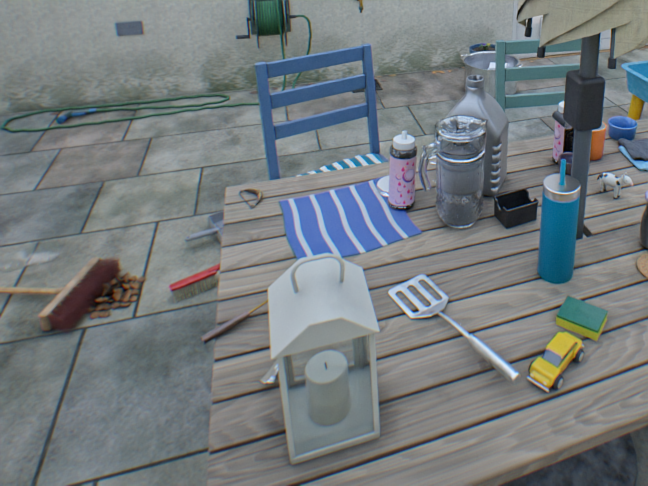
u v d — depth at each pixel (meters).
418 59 4.327
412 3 4.189
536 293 1.087
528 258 1.186
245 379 0.873
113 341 1.796
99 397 1.595
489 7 4.441
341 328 0.708
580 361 0.934
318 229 1.254
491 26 4.493
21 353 1.719
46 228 2.334
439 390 0.872
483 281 1.115
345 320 0.707
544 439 0.798
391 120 3.509
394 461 0.758
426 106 3.731
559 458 0.789
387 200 1.375
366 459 0.761
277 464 0.745
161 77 3.655
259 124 3.395
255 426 0.797
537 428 0.814
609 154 1.650
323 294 0.740
